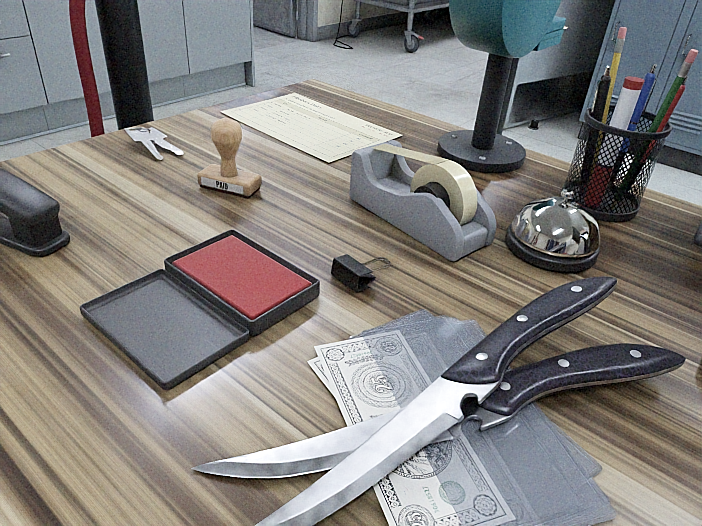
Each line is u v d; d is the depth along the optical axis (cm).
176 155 65.1
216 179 57.5
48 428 32.9
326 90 88.7
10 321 40.3
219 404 35.2
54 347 38.4
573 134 295.6
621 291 48.0
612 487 32.0
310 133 73.2
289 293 42.7
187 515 29.0
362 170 55.5
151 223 52.5
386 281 47.1
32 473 30.4
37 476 30.3
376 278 47.4
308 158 66.8
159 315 41.3
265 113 78.2
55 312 41.4
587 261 49.5
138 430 33.2
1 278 44.3
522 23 57.8
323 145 70.1
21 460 31.1
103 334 39.3
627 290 48.2
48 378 36.1
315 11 416.0
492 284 47.7
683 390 38.7
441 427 31.8
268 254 47.2
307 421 34.5
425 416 32.6
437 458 32.4
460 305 45.0
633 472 32.9
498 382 34.0
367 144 71.2
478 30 57.1
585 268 49.9
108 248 48.6
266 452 31.8
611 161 56.7
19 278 44.4
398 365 38.5
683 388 38.9
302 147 69.1
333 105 83.0
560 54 289.2
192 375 37.0
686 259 53.0
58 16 232.1
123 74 90.9
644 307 46.3
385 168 58.1
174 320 41.0
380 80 354.9
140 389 35.8
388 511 29.5
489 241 52.1
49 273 45.2
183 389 36.0
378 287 46.4
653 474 32.9
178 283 44.1
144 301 42.5
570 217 48.9
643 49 252.6
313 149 68.8
